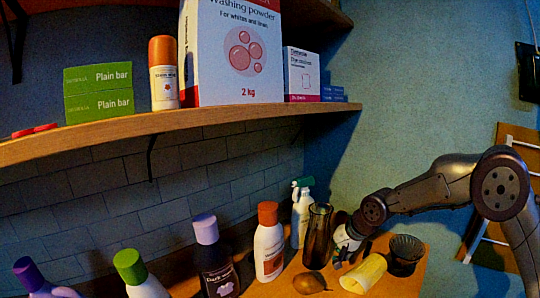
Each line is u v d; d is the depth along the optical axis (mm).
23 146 93
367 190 654
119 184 379
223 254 348
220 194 589
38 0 119
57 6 177
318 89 470
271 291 419
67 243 279
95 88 170
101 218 349
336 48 632
